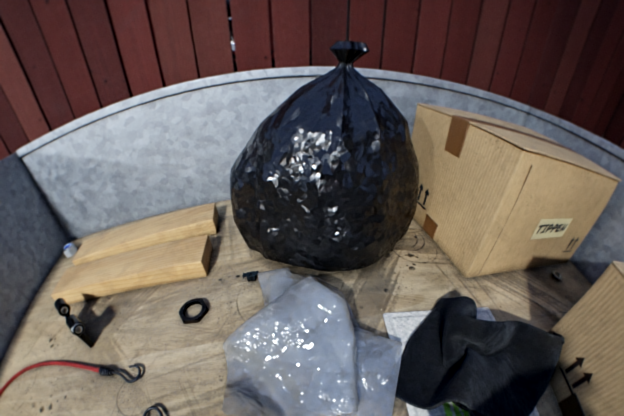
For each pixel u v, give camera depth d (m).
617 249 0.373
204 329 0.382
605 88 0.538
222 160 0.551
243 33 0.469
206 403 0.312
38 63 0.315
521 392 0.284
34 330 0.379
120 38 0.371
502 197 0.314
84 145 0.403
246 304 0.411
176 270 0.426
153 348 0.360
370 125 0.291
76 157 0.416
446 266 0.472
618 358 0.198
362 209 0.345
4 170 0.306
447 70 0.607
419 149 0.469
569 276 0.477
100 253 0.472
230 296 0.422
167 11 0.357
